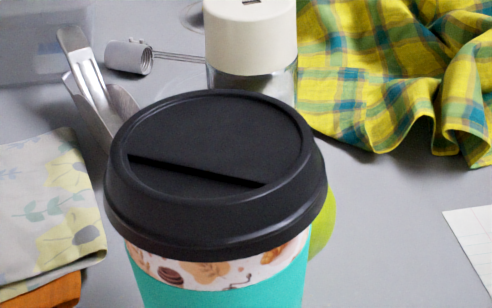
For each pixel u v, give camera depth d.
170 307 0.285
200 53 0.614
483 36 0.470
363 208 0.444
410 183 0.461
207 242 0.252
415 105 0.471
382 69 0.572
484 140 0.442
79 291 0.377
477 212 0.435
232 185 0.264
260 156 0.272
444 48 0.531
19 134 0.527
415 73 0.561
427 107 0.464
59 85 0.581
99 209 0.454
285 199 0.257
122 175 0.264
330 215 0.378
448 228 0.426
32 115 0.547
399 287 0.390
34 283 0.387
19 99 0.566
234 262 0.263
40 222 0.425
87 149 0.508
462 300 0.381
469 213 0.435
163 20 0.668
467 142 0.468
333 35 0.591
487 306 0.377
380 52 0.581
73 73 0.501
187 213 0.249
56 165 0.469
